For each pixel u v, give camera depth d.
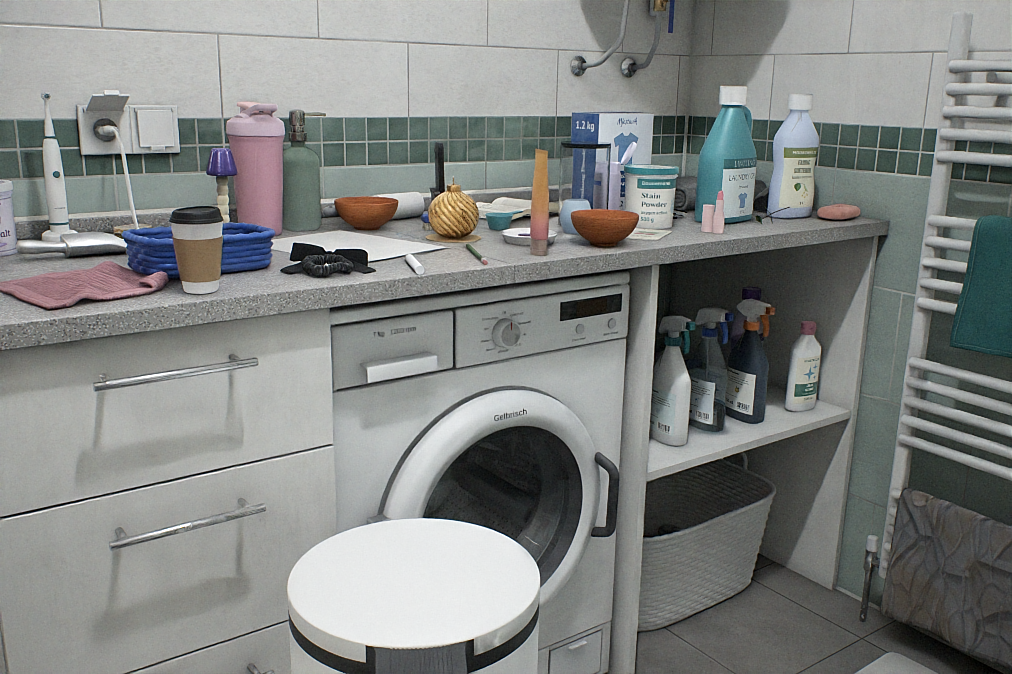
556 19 2.152
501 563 1.150
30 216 1.599
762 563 2.388
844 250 2.109
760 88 2.261
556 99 2.202
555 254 1.548
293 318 1.278
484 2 2.031
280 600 1.364
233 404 1.254
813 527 2.285
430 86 1.998
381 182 1.980
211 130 1.749
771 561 2.399
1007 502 1.905
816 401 2.209
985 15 1.808
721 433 1.993
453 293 1.486
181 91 1.702
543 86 2.172
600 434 1.740
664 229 1.842
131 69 1.644
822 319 2.182
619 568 1.854
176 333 1.188
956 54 1.774
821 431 2.227
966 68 1.751
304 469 1.340
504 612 1.052
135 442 1.188
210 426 1.242
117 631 1.229
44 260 1.414
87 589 1.193
